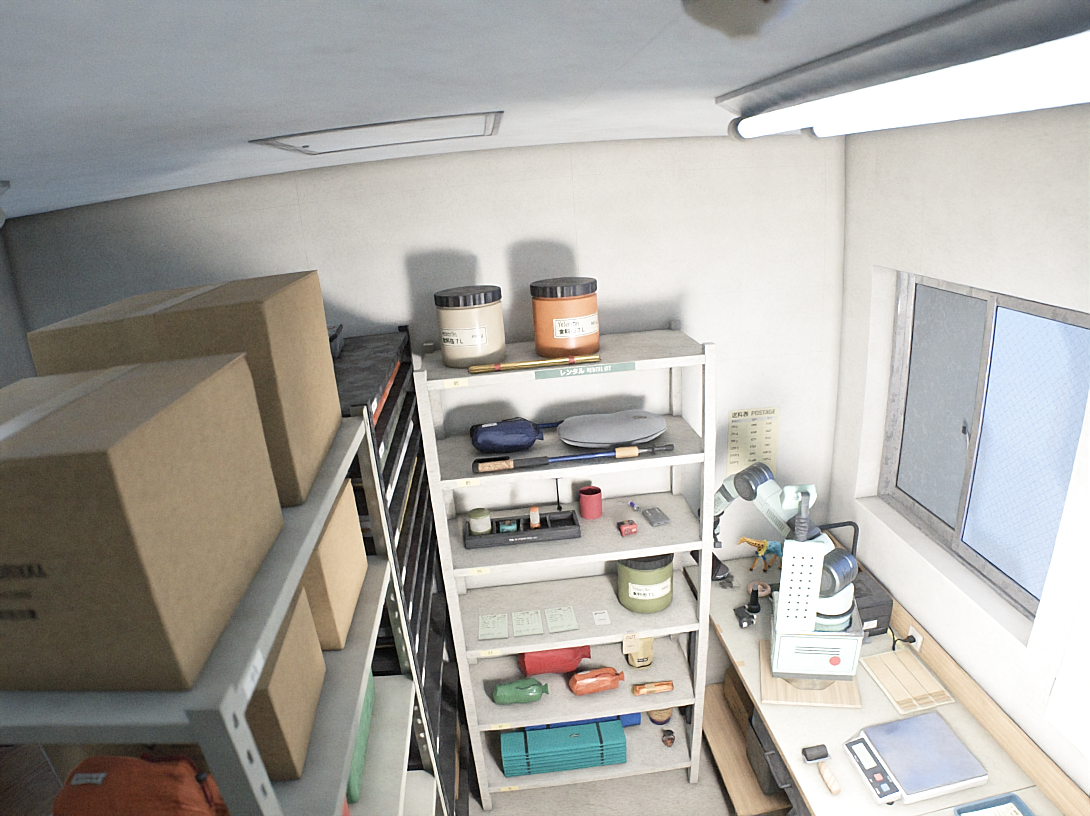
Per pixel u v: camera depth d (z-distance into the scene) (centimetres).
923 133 173.4
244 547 77.4
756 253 227.9
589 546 219.8
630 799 249.9
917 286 207.8
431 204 215.3
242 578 75.6
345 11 46.5
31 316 215.3
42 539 53.0
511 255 222.6
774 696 187.3
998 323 167.7
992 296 167.9
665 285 229.4
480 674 262.7
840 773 157.4
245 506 79.3
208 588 66.3
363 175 210.7
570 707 240.4
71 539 53.2
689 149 215.1
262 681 83.5
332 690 106.5
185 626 60.1
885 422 230.3
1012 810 136.3
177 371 77.3
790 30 62.0
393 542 154.5
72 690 58.6
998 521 173.9
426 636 191.3
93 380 77.3
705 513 212.4
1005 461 169.7
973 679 171.3
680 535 220.9
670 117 148.0
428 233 218.3
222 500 72.7
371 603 131.4
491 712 241.0
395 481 183.8
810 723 176.2
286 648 92.1
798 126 92.6
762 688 191.4
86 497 52.0
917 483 218.6
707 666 284.8
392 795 124.7
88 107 63.8
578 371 194.4
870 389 226.0
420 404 194.0
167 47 48.0
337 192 211.7
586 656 259.8
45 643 56.6
